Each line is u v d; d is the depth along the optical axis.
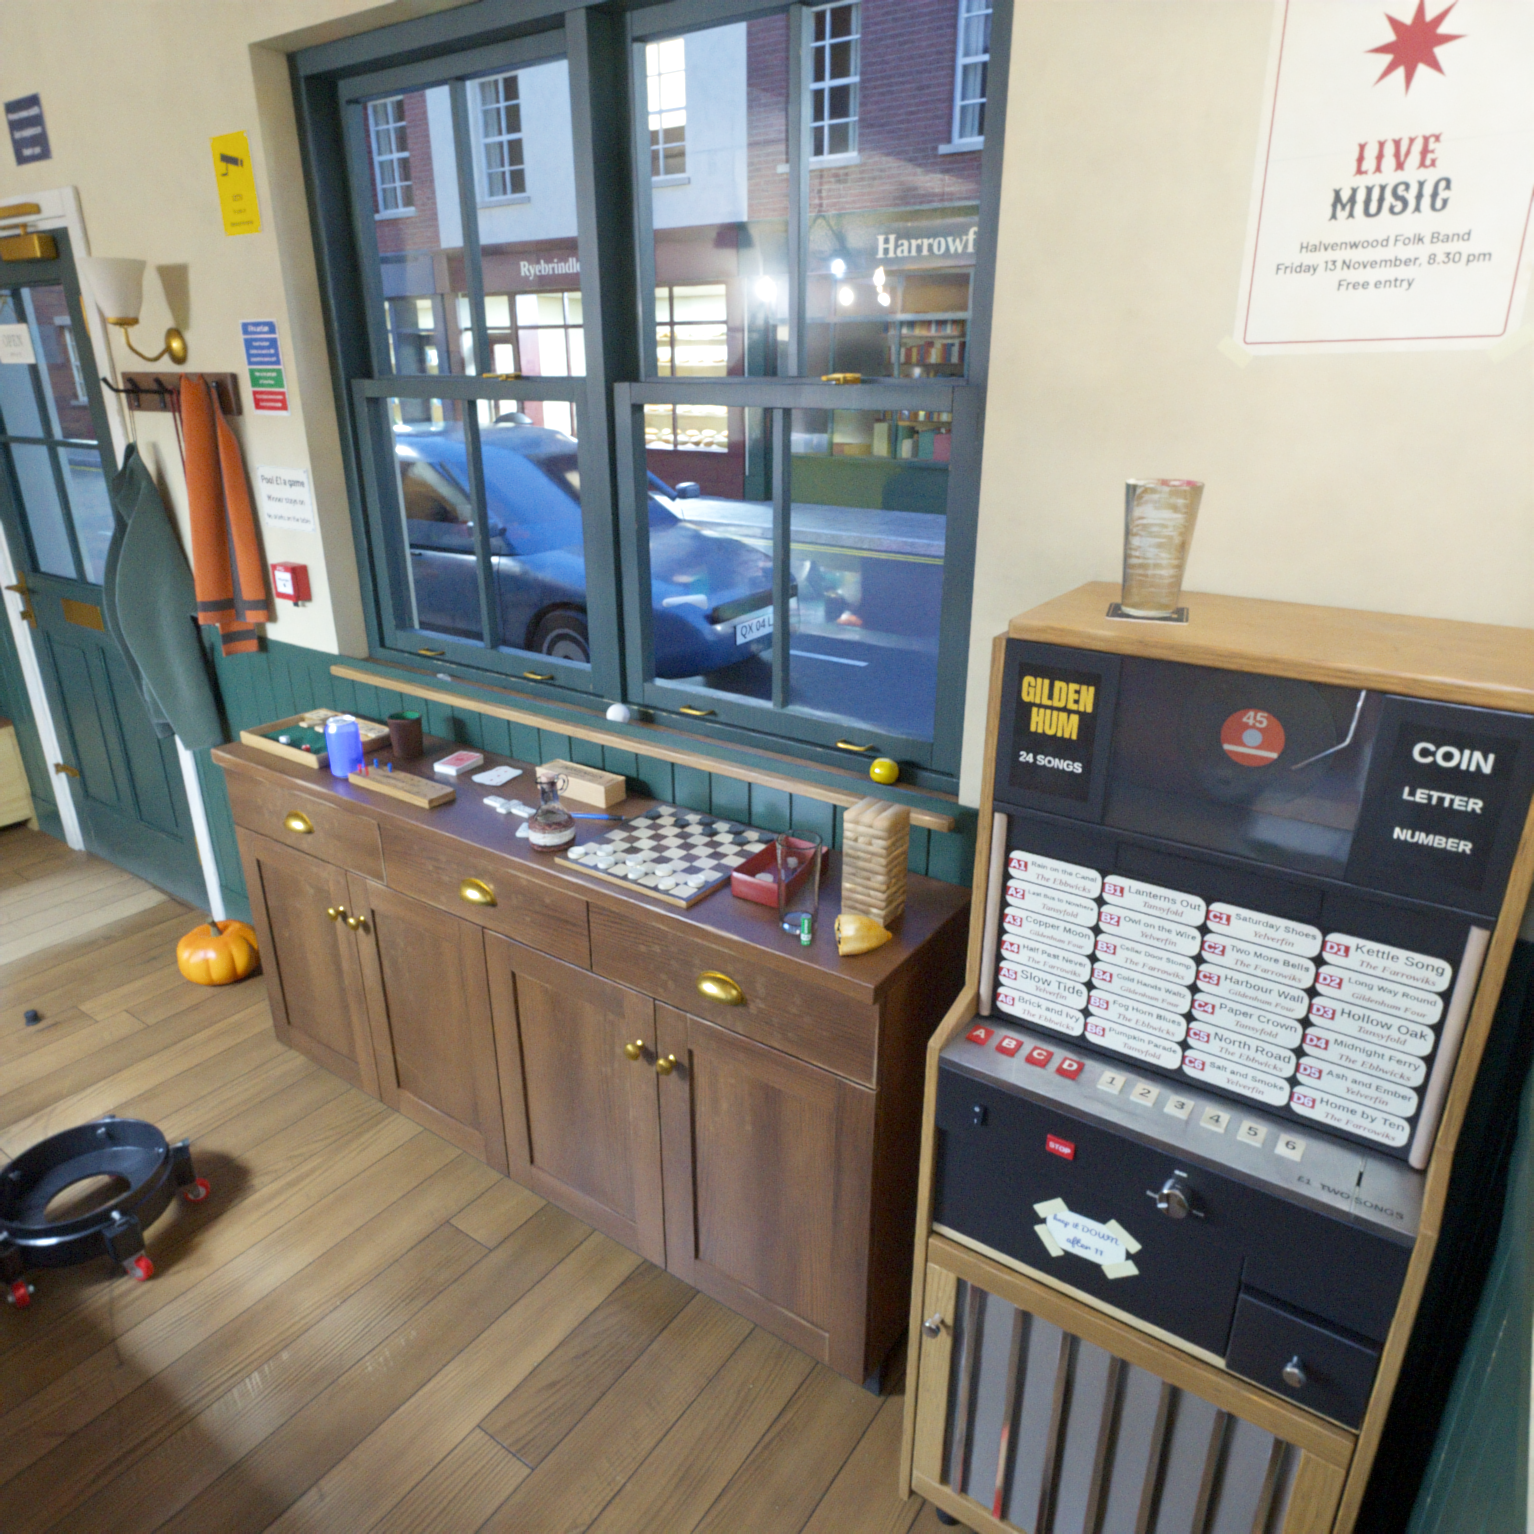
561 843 1.929
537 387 2.166
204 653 3.026
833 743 2.003
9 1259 2.051
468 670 2.536
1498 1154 1.275
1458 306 1.198
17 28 2.680
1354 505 1.314
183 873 3.599
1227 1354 1.267
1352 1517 1.234
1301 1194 1.153
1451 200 1.174
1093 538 1.510
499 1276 2.159
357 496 2.584
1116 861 1.291
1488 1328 1.026
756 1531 1.687
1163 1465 1.385
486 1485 1.757
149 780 3.556
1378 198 1.211
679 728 2.196
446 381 2.313
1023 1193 1.391
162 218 2.564
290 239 2.368
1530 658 1.092
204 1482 1.763
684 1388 1.922
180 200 2.502
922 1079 1.749
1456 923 1.095
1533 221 1.140
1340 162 1.221
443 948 2.187
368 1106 2.653
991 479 1.570
